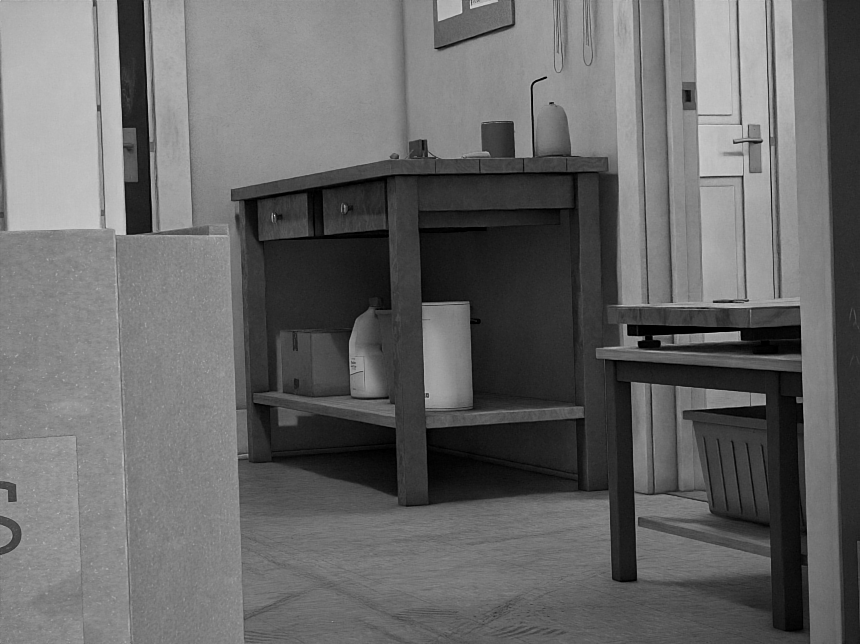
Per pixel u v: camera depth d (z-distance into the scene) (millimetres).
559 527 4327
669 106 4858
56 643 1181
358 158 6330
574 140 5222
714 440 3500
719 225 6838
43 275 1176
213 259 1300
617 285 5022
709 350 3328
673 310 3316
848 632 2364
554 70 5320
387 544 4151
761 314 3089
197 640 1271
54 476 1179
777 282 6921
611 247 5044
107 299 1190
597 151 5097
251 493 5215
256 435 6046
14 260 1169
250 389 6044
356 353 5569
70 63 2010
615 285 5032
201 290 1285
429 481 5359
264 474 5701
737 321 3120
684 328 3528
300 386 5828
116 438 1193
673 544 4008
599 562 3800
